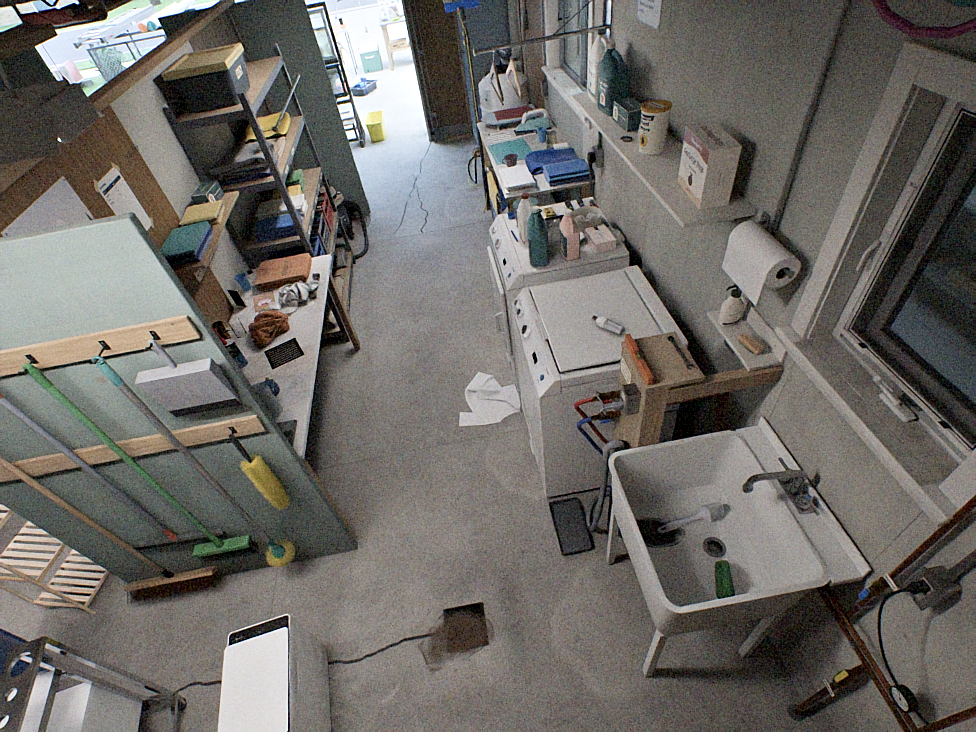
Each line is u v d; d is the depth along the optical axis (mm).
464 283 4330
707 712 2026
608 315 2311
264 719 1801
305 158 5005
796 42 1375
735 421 2121
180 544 2448
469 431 3192
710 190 1684
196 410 1773
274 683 1880
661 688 2103
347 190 5286
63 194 1883
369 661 2326
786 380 1713
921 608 1257
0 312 1461
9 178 1635
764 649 2151
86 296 1463
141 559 2404
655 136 2018
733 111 1718
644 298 2341
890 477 1339
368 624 2443
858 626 1586
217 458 2041
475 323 3933
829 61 1263
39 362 1575
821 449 1598
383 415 3386
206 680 2363
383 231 5163
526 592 2449
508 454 3029
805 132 1384
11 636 2389
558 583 2459
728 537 1946
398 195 5702
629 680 2138
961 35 957
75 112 671
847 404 1374
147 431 1880
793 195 1503
